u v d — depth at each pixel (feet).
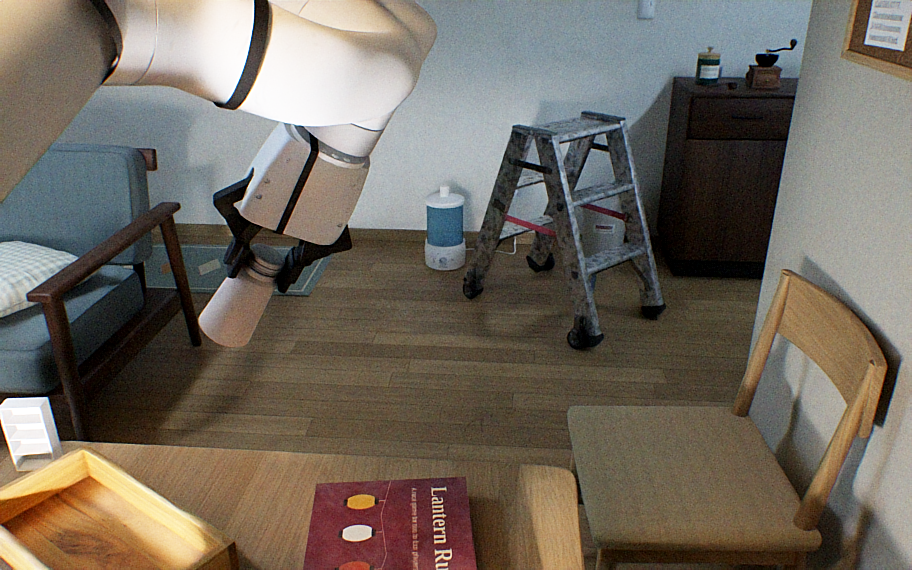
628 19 10.968
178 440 7.482
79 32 1.065
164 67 1.448
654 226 12.226
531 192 12.170
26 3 1.000
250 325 2.528
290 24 1.515
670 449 4.889
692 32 10.965
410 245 12.474
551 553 2.883
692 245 10.832
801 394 5.283
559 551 2.892
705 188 10.474
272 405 8.058
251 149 12.283
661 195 11.858
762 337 5.042
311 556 2.725
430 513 2.932
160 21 1.378
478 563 2.836
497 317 9.993
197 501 3.162
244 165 12.407
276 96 1.578
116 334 7.811
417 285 10.967
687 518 4.307
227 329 2.494
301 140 2.149
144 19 1.354
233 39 1.483
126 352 7.590
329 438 7.506
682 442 4.963
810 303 4.684
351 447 7.367
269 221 2.296
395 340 9.407
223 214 2.297
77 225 8.061
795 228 5.503
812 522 4.198
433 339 9.428
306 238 2.374
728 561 4.328
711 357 8.987
